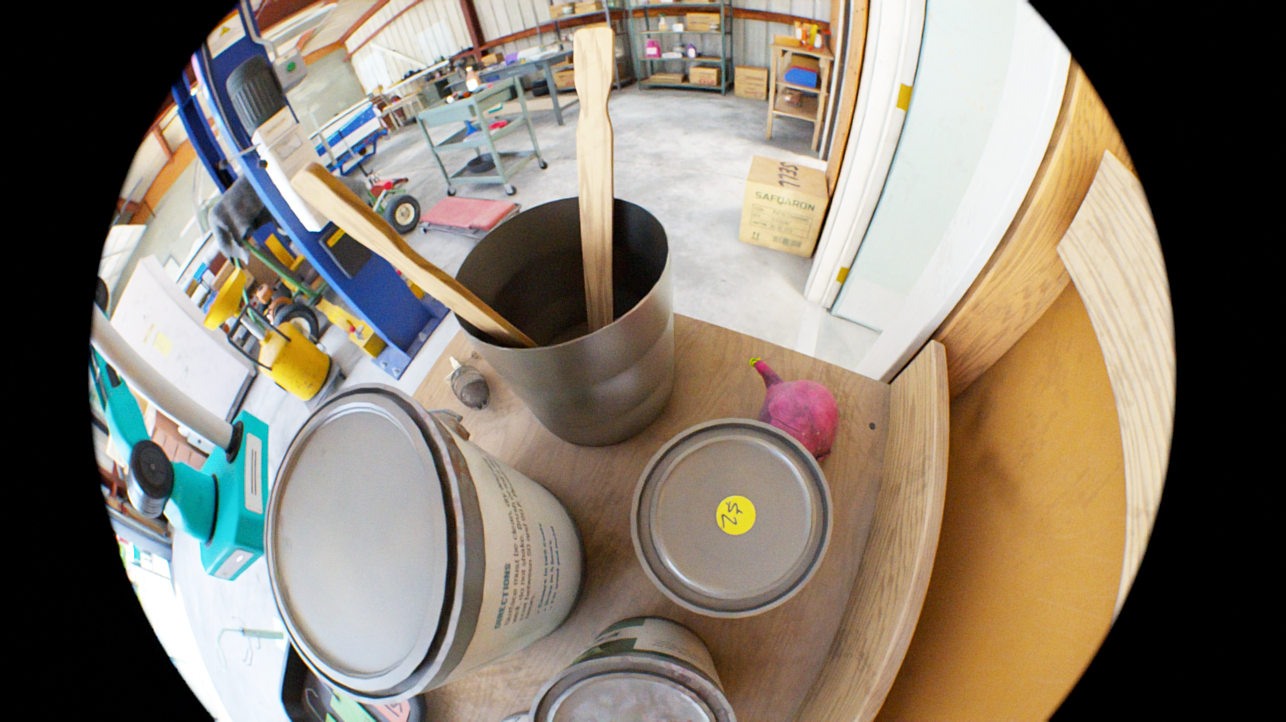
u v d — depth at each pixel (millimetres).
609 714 112
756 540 154
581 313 379
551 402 234
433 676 76
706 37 3040
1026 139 75
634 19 3082
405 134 5028
